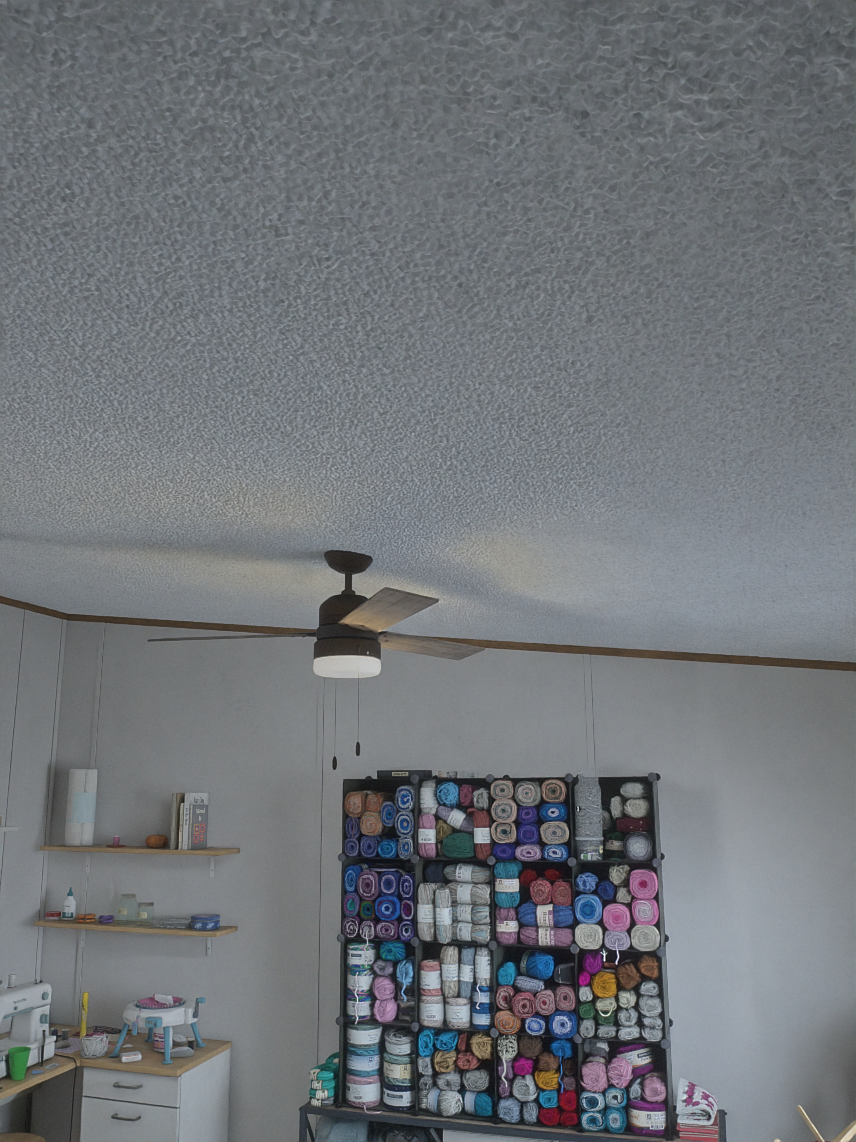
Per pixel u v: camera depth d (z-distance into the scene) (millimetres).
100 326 1198
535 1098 3233
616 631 3366
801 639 3119
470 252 932
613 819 3430
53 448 1777
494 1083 3389
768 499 1633
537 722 3844
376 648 2409
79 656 4589
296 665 4226
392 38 656
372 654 2391
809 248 858
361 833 3615
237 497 2002
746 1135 3290
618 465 1542
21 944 4176
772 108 683
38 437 1709
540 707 3854
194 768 4266
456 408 1365
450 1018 3333
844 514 1678
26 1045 3511
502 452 1530
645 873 3229
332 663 2356
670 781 3638
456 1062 3312
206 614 4105
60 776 4471
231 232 939
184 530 2405
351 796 3627
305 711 4163
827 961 3337
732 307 985
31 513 2371
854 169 741
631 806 3343
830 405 1205
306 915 3956
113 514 2299
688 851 3562
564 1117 3153
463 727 3933
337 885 3945
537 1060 3256
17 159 846
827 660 3552
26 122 789
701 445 1407
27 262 1038
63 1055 3679
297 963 3922
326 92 722
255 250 968
